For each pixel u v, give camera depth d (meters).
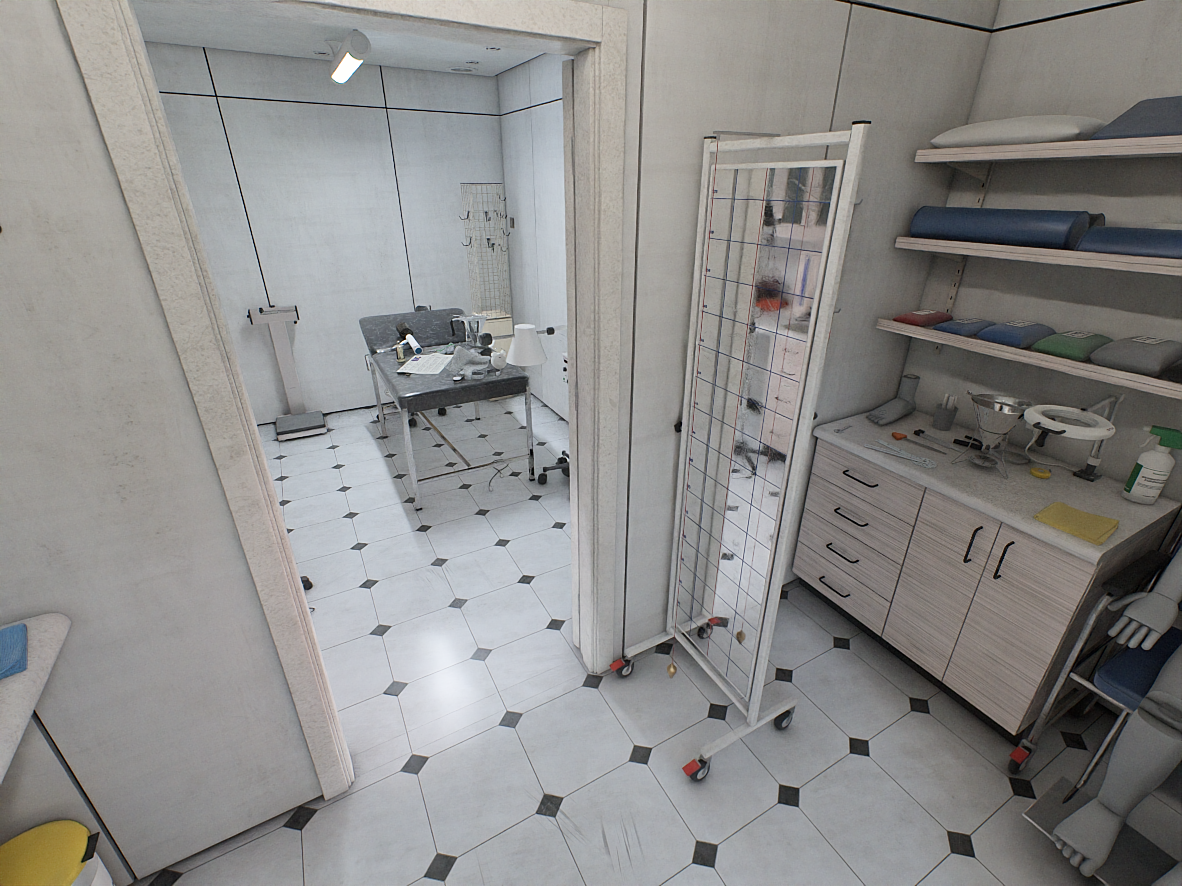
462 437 4.047
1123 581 1.513
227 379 1.138
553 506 3.191
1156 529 1.656
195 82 3.342
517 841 1.577
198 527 1.226
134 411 1.090
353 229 4.031
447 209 4.294
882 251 2.014
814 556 2.374
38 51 0.862
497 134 4.271
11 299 0.948
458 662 2.156
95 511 1.121
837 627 2.335
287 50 3.349
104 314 1.013
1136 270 1.457
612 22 1.245
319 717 1.555
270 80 3.504
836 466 2.173
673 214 1.523
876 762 1.796
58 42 0.868
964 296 2.100
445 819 1.630
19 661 1.008
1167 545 1.678
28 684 0.999
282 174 3.709
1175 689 1.351
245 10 1.016
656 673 2.111
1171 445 1.602
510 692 2.031
